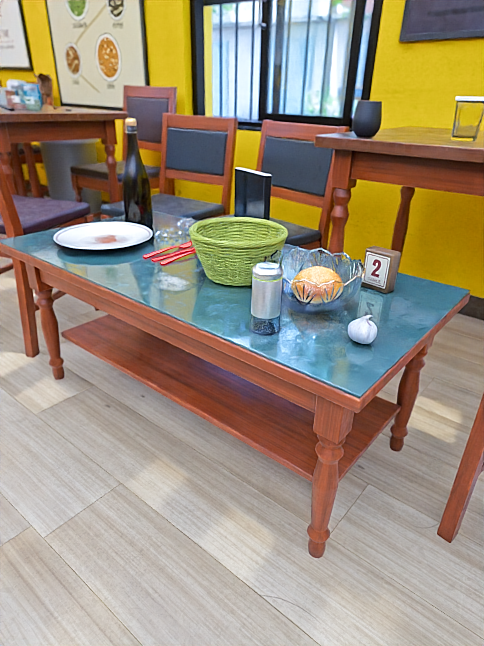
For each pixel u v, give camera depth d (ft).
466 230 6.353
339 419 2.558
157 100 8.653
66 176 10.043
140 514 3.446
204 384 4.064
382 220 7.062
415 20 5.870
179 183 9.593
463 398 4.885
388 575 3.071
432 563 3.159
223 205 7.362
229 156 7.113
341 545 3.262
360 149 4.206
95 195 10.575
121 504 3.524
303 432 3.525
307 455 3.303
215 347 2.806
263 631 2.734
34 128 6.535
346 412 2.581
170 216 5.315
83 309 6.584
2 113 6.001
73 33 10.031
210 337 2.804
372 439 3.490
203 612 2.822
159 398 4.734
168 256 4.007
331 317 3.019
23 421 4.364
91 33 9.677
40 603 2.853
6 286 7.255
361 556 3.186
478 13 5.449
